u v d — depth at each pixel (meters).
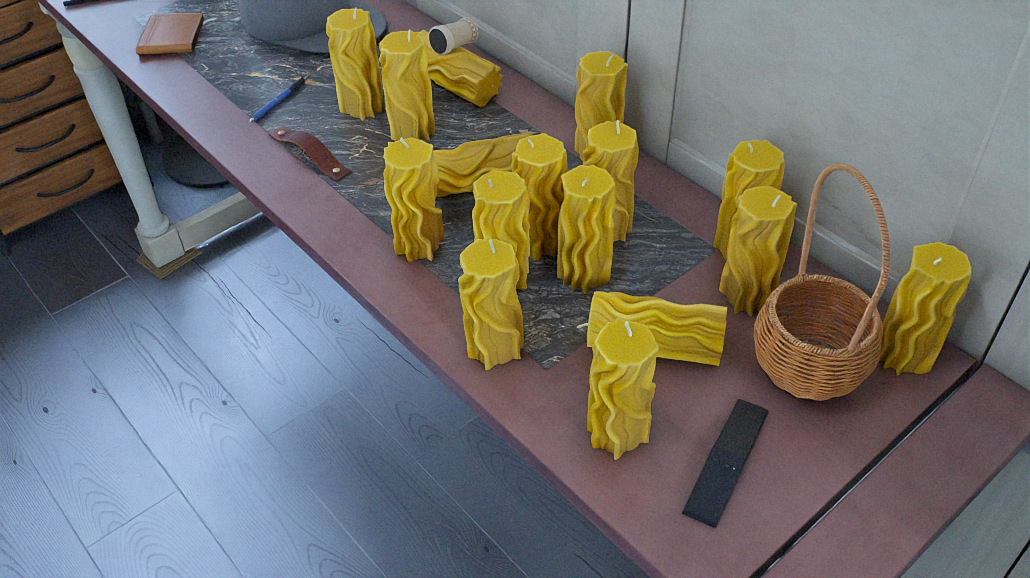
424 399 2.051
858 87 1.072
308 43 1.593
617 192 1.205
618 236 1.262
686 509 0.981
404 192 1.160
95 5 1.713
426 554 1.801
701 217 1.294
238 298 2.267
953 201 1.050
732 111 1.238
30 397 2.076
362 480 1.915
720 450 1.015
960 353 1.123
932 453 1.029
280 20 1.585
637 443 1.040
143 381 2.101
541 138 1.174
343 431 1.998
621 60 1.288
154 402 2.060
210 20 1.668
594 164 1.185
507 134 1.428
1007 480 1.177
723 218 1.214
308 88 1.521
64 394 2.080
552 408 1.081
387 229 1.290
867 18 1.021
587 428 1.058
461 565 1.784
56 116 2.270
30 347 2.175
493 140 1.314
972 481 1.004
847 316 1.108
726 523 0.977
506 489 1.894
